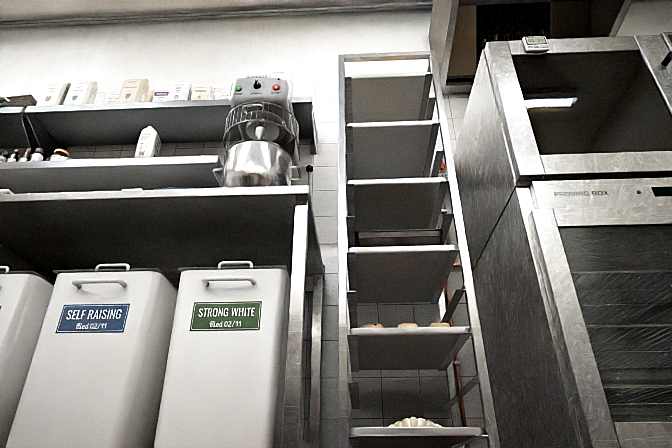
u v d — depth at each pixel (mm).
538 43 1621
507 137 1465
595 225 1262
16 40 2992
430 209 1692
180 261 1850
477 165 1820
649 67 1561
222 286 1341
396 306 1939
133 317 1307
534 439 1289
